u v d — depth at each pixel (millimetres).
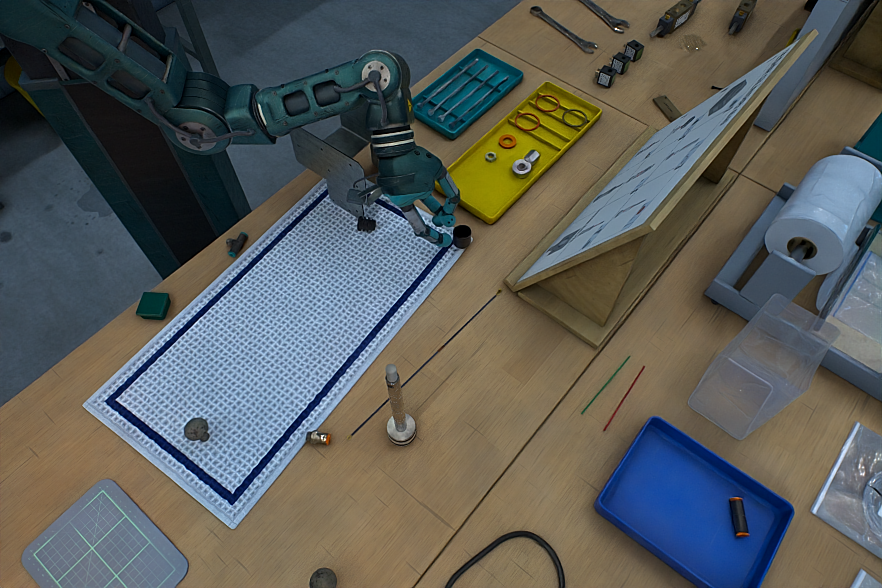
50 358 1874
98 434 844
